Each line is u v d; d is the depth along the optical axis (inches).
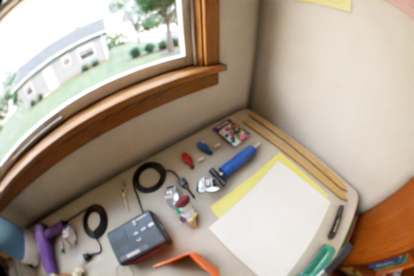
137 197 15.81
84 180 15.09
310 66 16.31
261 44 21.23
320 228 11.86
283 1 13.06
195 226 13.47
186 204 13.51
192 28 15.07
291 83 20.65
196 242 12.46
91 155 14.47
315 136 20.90
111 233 10.16
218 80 21.26
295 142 22.07
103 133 13.96
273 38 18.70
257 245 11.80
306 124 21.65
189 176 18.59
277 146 21.64
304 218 13.24
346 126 15.07
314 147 21.87
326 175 17.03
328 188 15.54
